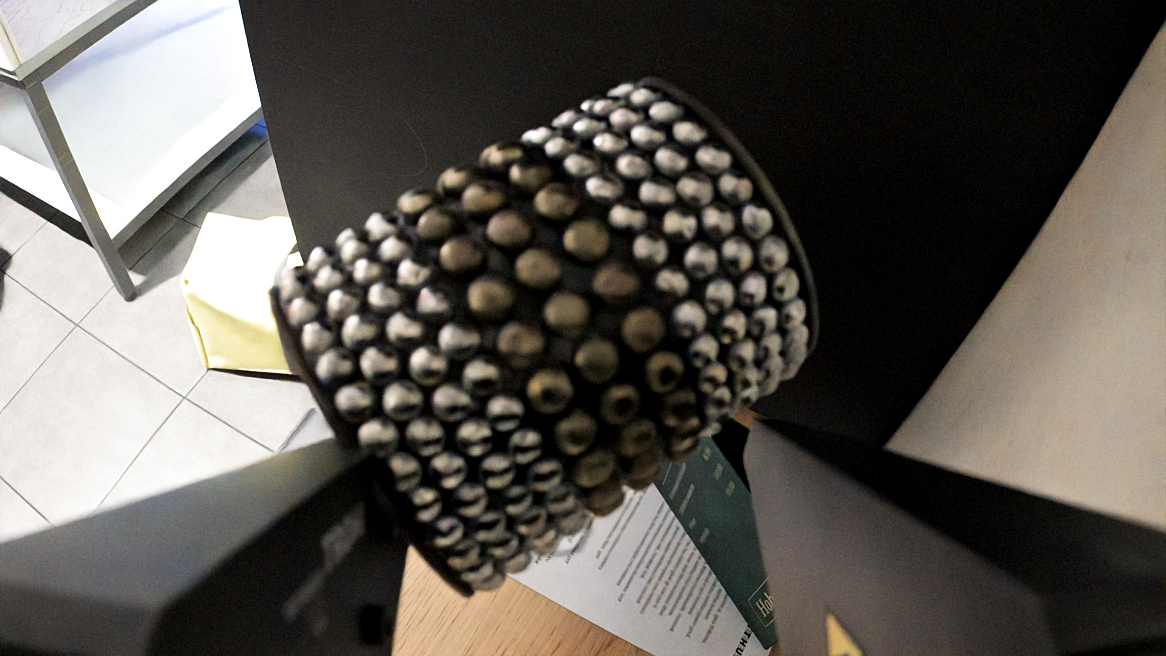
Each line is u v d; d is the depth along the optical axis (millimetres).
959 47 331
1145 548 51
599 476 116
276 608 65
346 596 87
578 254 110
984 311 444
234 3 2409
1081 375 265
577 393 112
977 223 399
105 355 1738
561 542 473
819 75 383
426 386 106
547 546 124
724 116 431
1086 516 62
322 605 77
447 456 105
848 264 468
